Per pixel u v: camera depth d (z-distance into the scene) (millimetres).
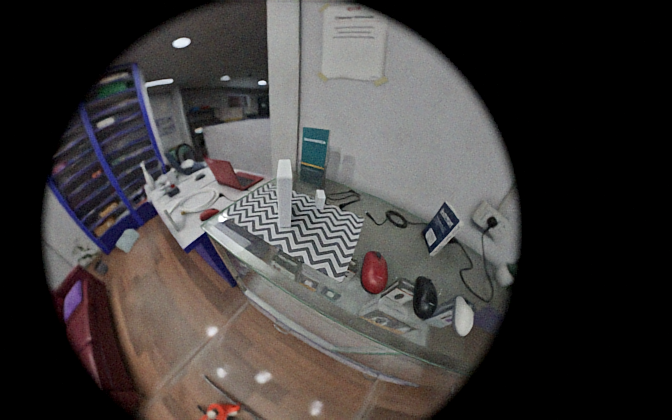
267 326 929
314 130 373
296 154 562
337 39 173
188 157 3703
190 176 1046
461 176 208
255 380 633
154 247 1457
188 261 1336
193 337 810
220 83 2727
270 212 386
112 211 1237
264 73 2415
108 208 1175
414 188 351
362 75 230
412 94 185
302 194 455
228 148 2406
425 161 278
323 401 506
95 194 921
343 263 266
